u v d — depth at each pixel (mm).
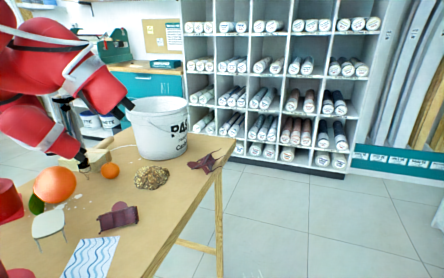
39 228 564
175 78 2283
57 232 559
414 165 2120
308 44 2320
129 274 509
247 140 2328
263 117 2652
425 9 1785
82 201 724
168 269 1428
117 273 512
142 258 543
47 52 371
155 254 552
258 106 2244
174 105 1038
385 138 2295
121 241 587
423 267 1452
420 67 1909
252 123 2502
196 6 2287
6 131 554
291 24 1831
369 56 1873
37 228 564
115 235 604
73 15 3044
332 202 1947
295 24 1825
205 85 2719
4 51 390
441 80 1909
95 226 632
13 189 674
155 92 2417
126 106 442
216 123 2352
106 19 2918
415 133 2162
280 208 1884
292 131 2314
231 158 2516
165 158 933
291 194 2038
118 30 2718
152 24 2743
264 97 2218
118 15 2847
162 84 2353
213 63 2158
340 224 1735
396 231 1679
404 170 2161
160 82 2353
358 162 2261
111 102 425
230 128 2379
